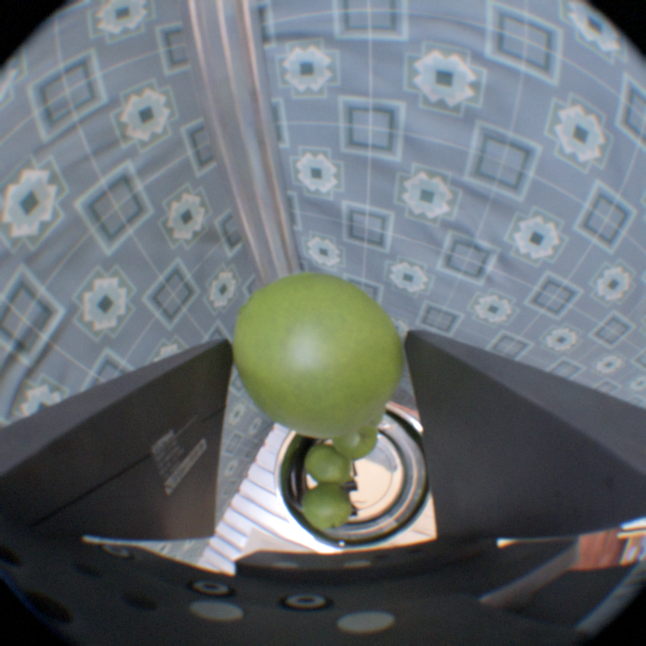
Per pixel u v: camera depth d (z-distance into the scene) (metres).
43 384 0.068
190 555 0.237
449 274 0.164
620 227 0.066
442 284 0.175
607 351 0.123
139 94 0.064
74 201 0.065
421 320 0.217
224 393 0.089
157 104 0.076
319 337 0.077
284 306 0.083
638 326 0.089
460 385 0.055
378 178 0.133
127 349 0.121
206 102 0.096
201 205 0.139
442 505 0.057
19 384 0.054
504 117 0.071
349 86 0.092
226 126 0.114
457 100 0.077
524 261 0.125
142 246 0.112
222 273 0.183
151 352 0.140
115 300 0.106
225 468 0.283
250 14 0.057
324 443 0.351
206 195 0.139
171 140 0.097
